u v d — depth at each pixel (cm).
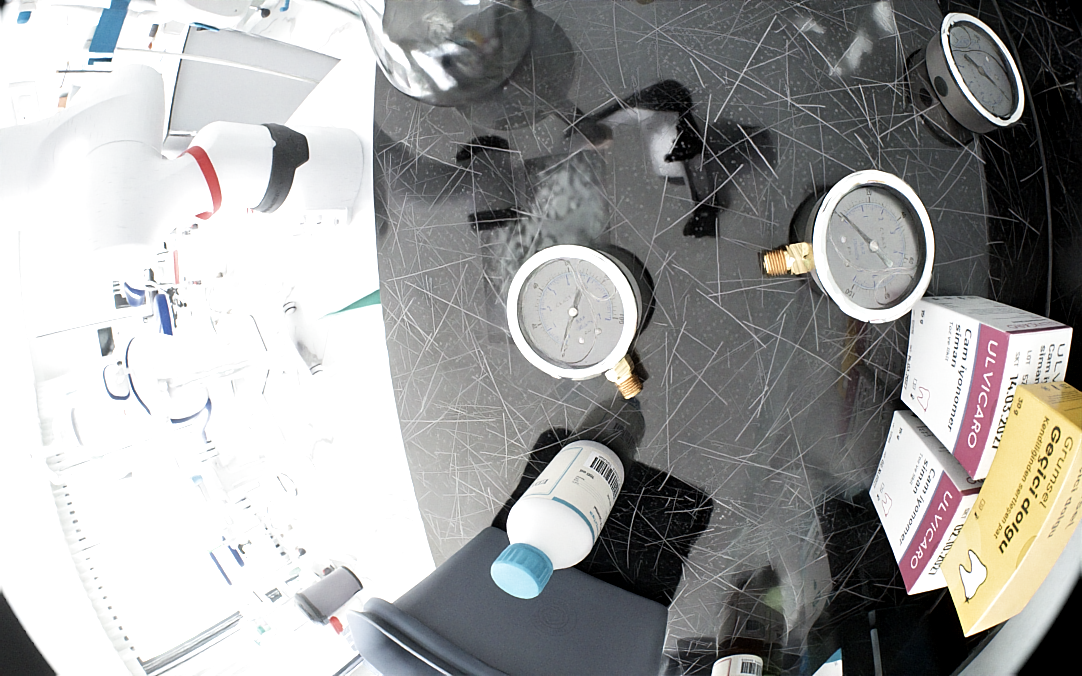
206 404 184.6
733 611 19.8
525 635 17.7
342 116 49.8
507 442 25.7
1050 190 6.2
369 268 50.6
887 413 14.6
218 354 194.3
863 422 15.4
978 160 9.8
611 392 21.8
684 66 17.1
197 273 279.3
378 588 214.3
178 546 215.7
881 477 14.1
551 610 20.1
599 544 23.8
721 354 18.8
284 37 172.5
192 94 73.6
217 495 151.9
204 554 230.1
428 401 28.3
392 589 204.3
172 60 71.1
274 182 38.1
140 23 32.9
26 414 118.2
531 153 21.7
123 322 338.7
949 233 11.8
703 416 19.6
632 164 19.4
